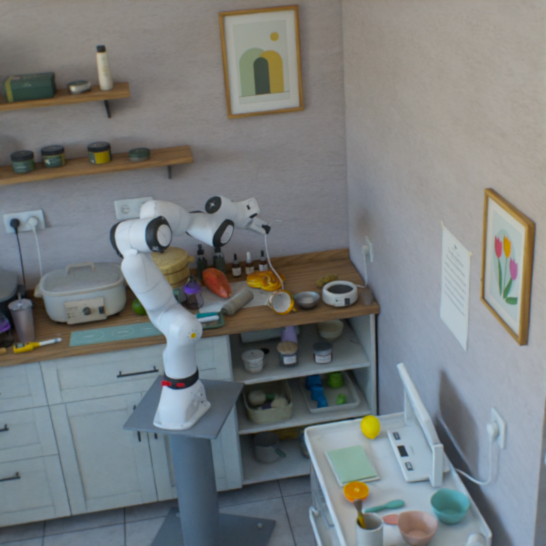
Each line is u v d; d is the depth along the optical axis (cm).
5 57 315.5
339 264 365.5
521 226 189.9
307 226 363.1
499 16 189.6
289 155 348.8
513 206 194.8
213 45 325.9
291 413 353.2
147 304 281.8
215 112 336.6
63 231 346.5
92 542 347.7
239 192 351.9
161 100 331.3
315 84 338.5
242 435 386.1
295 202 357.7
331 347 345.0
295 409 359.2
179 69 327.5
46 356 314.6
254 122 340.8
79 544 347.2
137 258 274.4
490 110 201.3
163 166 342.2
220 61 328.8
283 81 334.8
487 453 234.2
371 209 323.9
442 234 247.0
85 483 343.6
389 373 330.0
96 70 322.7
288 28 326.8
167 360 295.1
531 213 186.8
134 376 327.1
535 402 198.0
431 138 245.4
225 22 322.1
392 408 332.7
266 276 348.8
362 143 324.1
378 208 313.6
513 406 211.4
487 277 213.9
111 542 347.0
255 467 364.9
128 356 322.4
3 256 346.7
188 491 315.6
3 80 318.7
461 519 232.8
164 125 335.4
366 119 313.7
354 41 315.9
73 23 314.5
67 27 314.7
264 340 366.3
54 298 327.1
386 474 251.9
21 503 342.5
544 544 211.1
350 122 338.5
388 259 309.3
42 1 309.7
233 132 341.1
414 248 276.0
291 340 348.8
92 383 325.4
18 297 328.6
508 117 192.0
